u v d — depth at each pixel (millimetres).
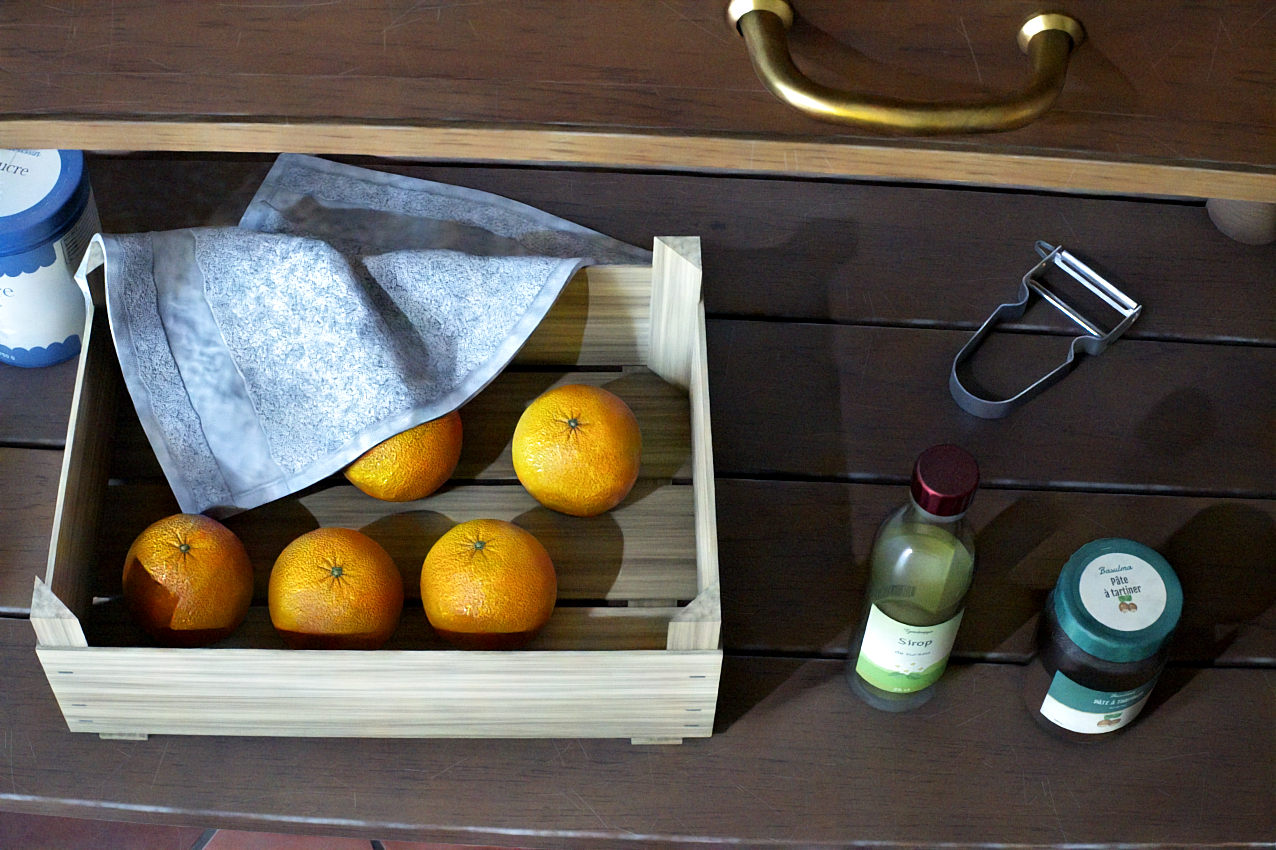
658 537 1215
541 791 1125
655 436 1256
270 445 1176
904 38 622
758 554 1218
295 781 1123
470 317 1203
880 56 629
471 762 1134
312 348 1184
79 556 1142
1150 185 677
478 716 1113
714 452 1259
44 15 621
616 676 1079
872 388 1291
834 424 1274
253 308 1194
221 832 1266
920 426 1275
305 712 1107
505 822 1114
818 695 1165
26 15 621
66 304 1247
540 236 1349
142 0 616
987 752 1146
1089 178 676
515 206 1363
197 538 1123
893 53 627
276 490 1178
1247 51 617
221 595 1118
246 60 637
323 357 1182
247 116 670
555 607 1186
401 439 1171
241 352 1187
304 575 1112
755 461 1256
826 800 1127
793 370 1297
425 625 1176
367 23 624
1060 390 1295
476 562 1117
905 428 1274
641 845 1118
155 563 1113
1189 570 1219
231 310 1195
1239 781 1136
